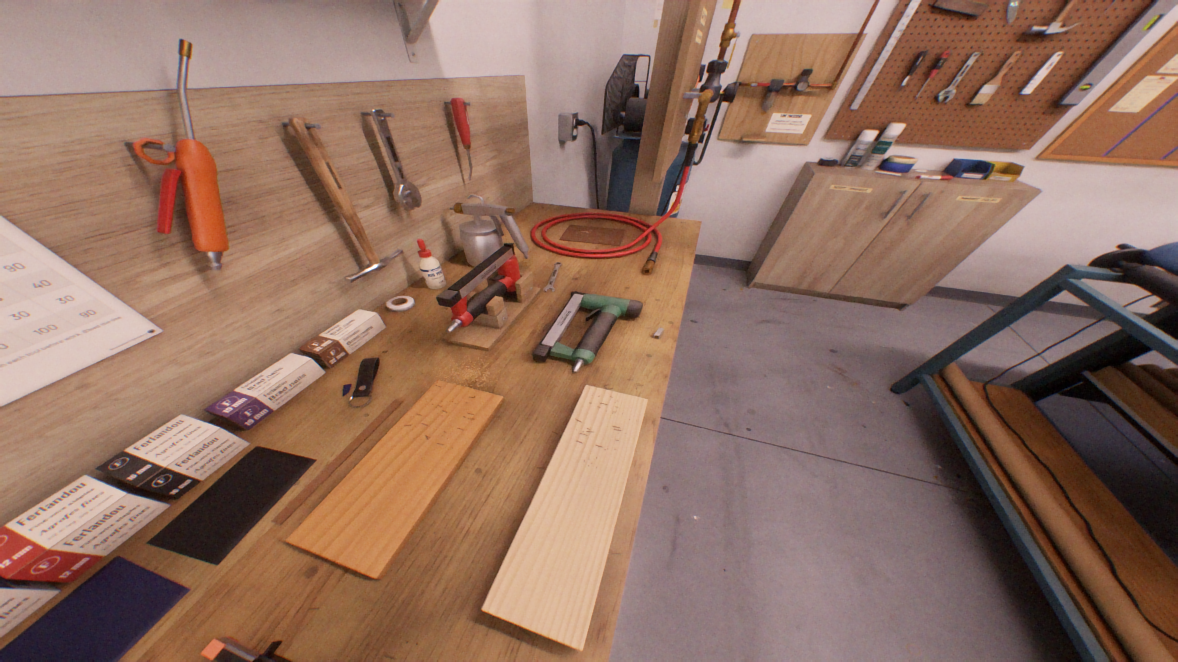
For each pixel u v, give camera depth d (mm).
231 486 414
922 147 1697
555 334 619
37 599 319
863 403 1516
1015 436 1185
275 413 501
